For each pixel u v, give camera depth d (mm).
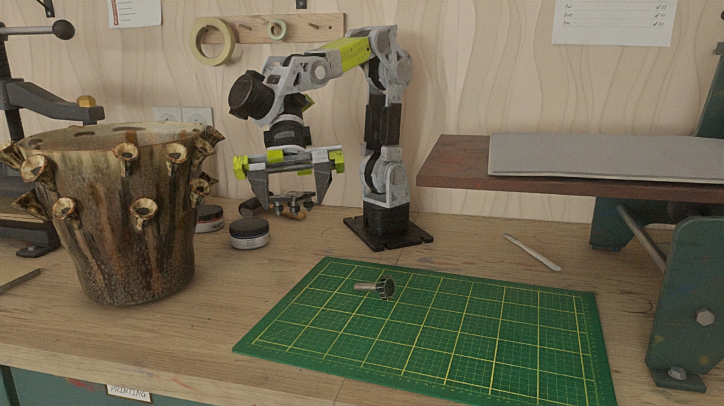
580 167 592
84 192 627
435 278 795
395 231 968
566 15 935
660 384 540
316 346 619
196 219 765
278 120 743
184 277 761
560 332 642
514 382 549
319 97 1111
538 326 656
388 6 1016
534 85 988
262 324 670
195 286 786
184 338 646
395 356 597
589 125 984
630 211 868
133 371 593
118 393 655
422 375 562
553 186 569
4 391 717
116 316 702
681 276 522
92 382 663
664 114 944
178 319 692
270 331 653
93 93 1263
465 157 699
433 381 552
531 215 1066
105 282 697
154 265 710
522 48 974
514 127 1022
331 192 1172
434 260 869
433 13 998
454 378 556
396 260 871
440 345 618
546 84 982
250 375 572
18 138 1014
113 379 606
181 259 748
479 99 1024
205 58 1086
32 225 940
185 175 699
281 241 963
